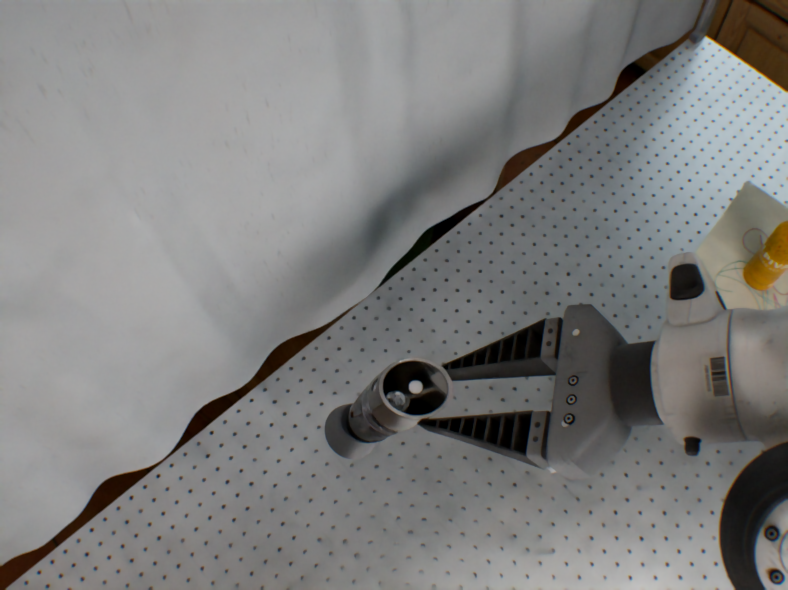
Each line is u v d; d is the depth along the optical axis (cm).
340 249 91.1
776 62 181.8
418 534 90.4
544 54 97.9
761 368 37.7
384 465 95.0
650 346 44.8
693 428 41.0
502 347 55.1
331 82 66.1
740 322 39.8
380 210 93.2
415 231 108.3
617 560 86.9
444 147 95.2
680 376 40.6
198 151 62.5
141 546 91.5
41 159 49.7
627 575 85.9
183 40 51.5
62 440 78.9
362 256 96.6
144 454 92.4
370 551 89.8
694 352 40.5
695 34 127.4
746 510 30.6
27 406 68.3
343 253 92.4
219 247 75.9
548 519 90.1
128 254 64.2
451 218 198.1
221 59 55.0
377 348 103.1
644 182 114.0
